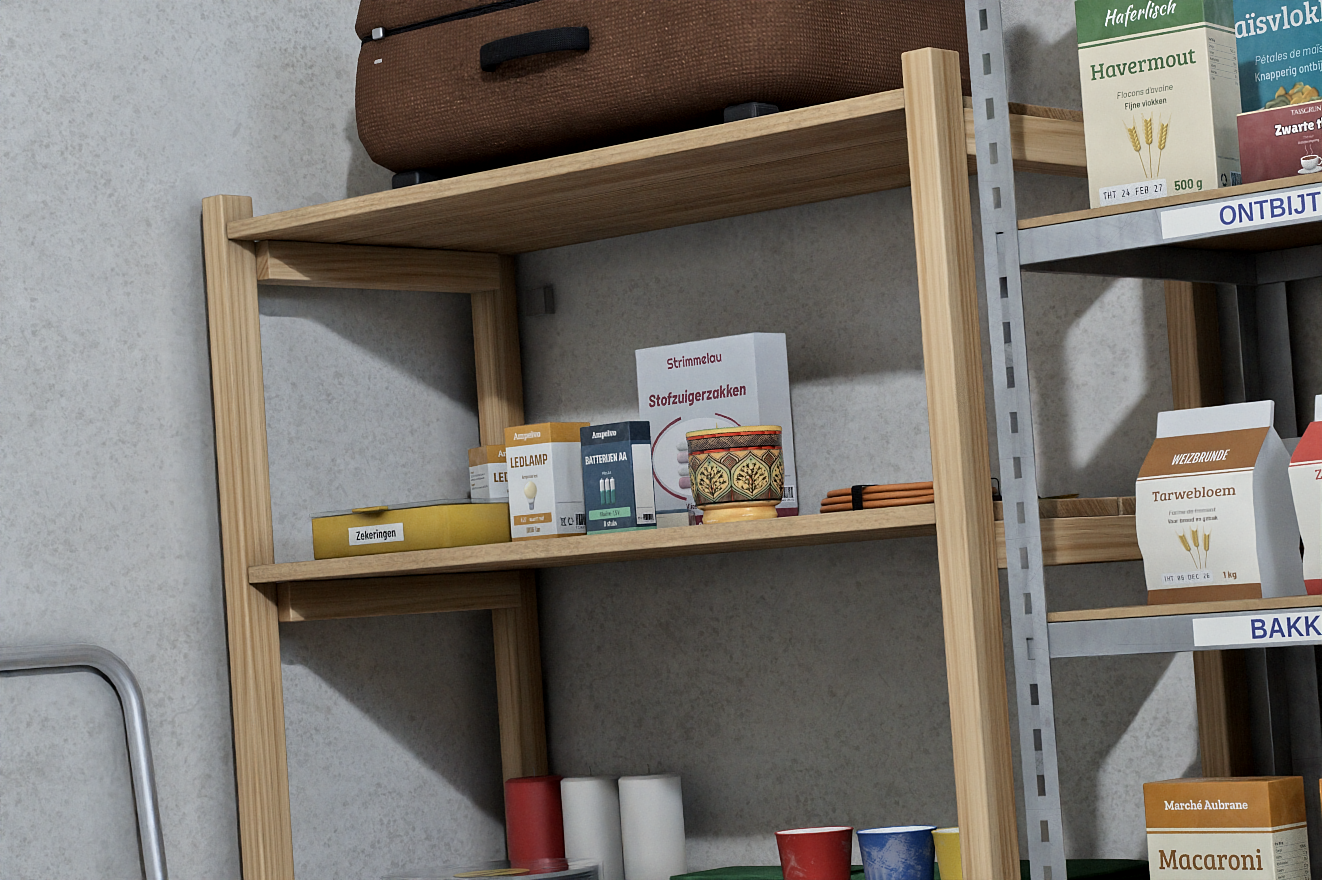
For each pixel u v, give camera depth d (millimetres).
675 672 3529
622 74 3002
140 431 3314
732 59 2916
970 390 2738
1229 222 2548
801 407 3412
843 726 3376
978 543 2727
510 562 3149
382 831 3522
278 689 3337
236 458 3323
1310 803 2993
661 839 3405
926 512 2747
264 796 3309
